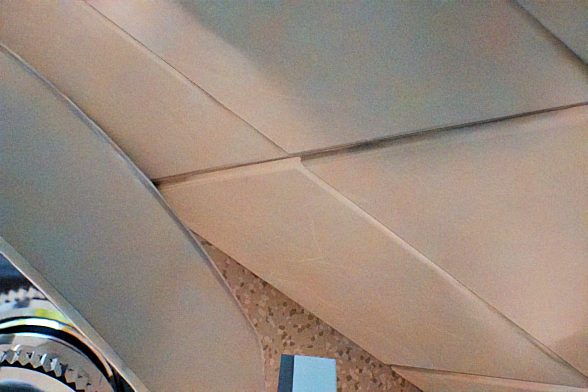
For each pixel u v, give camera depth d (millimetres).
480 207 349
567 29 245
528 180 317
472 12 258
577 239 335
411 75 298
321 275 496
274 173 414
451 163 332
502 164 317
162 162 469
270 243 492
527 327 424
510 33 258
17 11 400
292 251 487
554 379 463
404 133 331
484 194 340
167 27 348
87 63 411
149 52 376
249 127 390
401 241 413
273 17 308
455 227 373
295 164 397
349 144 357
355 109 333
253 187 439
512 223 348
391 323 508
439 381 553
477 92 289
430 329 487
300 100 347
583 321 390
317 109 346
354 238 433
